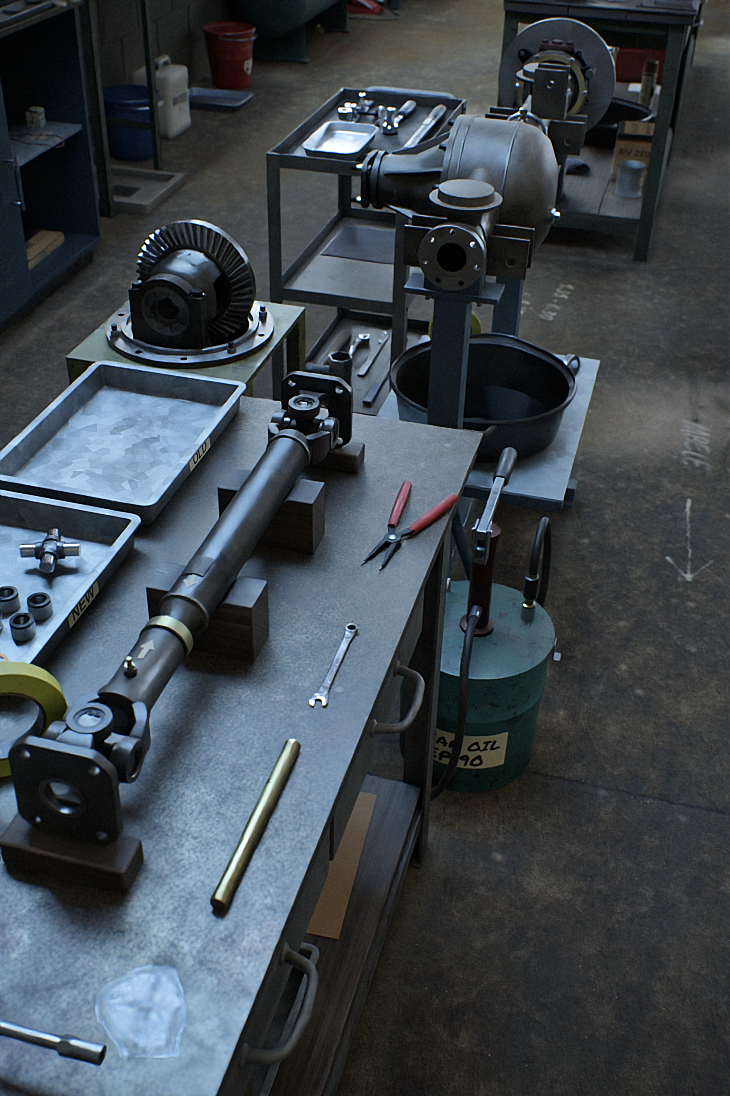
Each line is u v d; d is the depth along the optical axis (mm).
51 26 3889
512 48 2992
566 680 2527
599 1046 1836
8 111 4101
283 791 1118
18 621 1291
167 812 1094
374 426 1689
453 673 2083
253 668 1260
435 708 1938
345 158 2760
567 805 2239
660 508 3083
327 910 1838
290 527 1414
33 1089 874
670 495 3135
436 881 2087
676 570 2861
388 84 6474
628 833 2186
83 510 1427
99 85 4454
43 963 961
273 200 2830
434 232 2007
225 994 941
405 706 2244
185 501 1519
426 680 1926
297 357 2096
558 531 2986
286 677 1249
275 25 6541
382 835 1964
